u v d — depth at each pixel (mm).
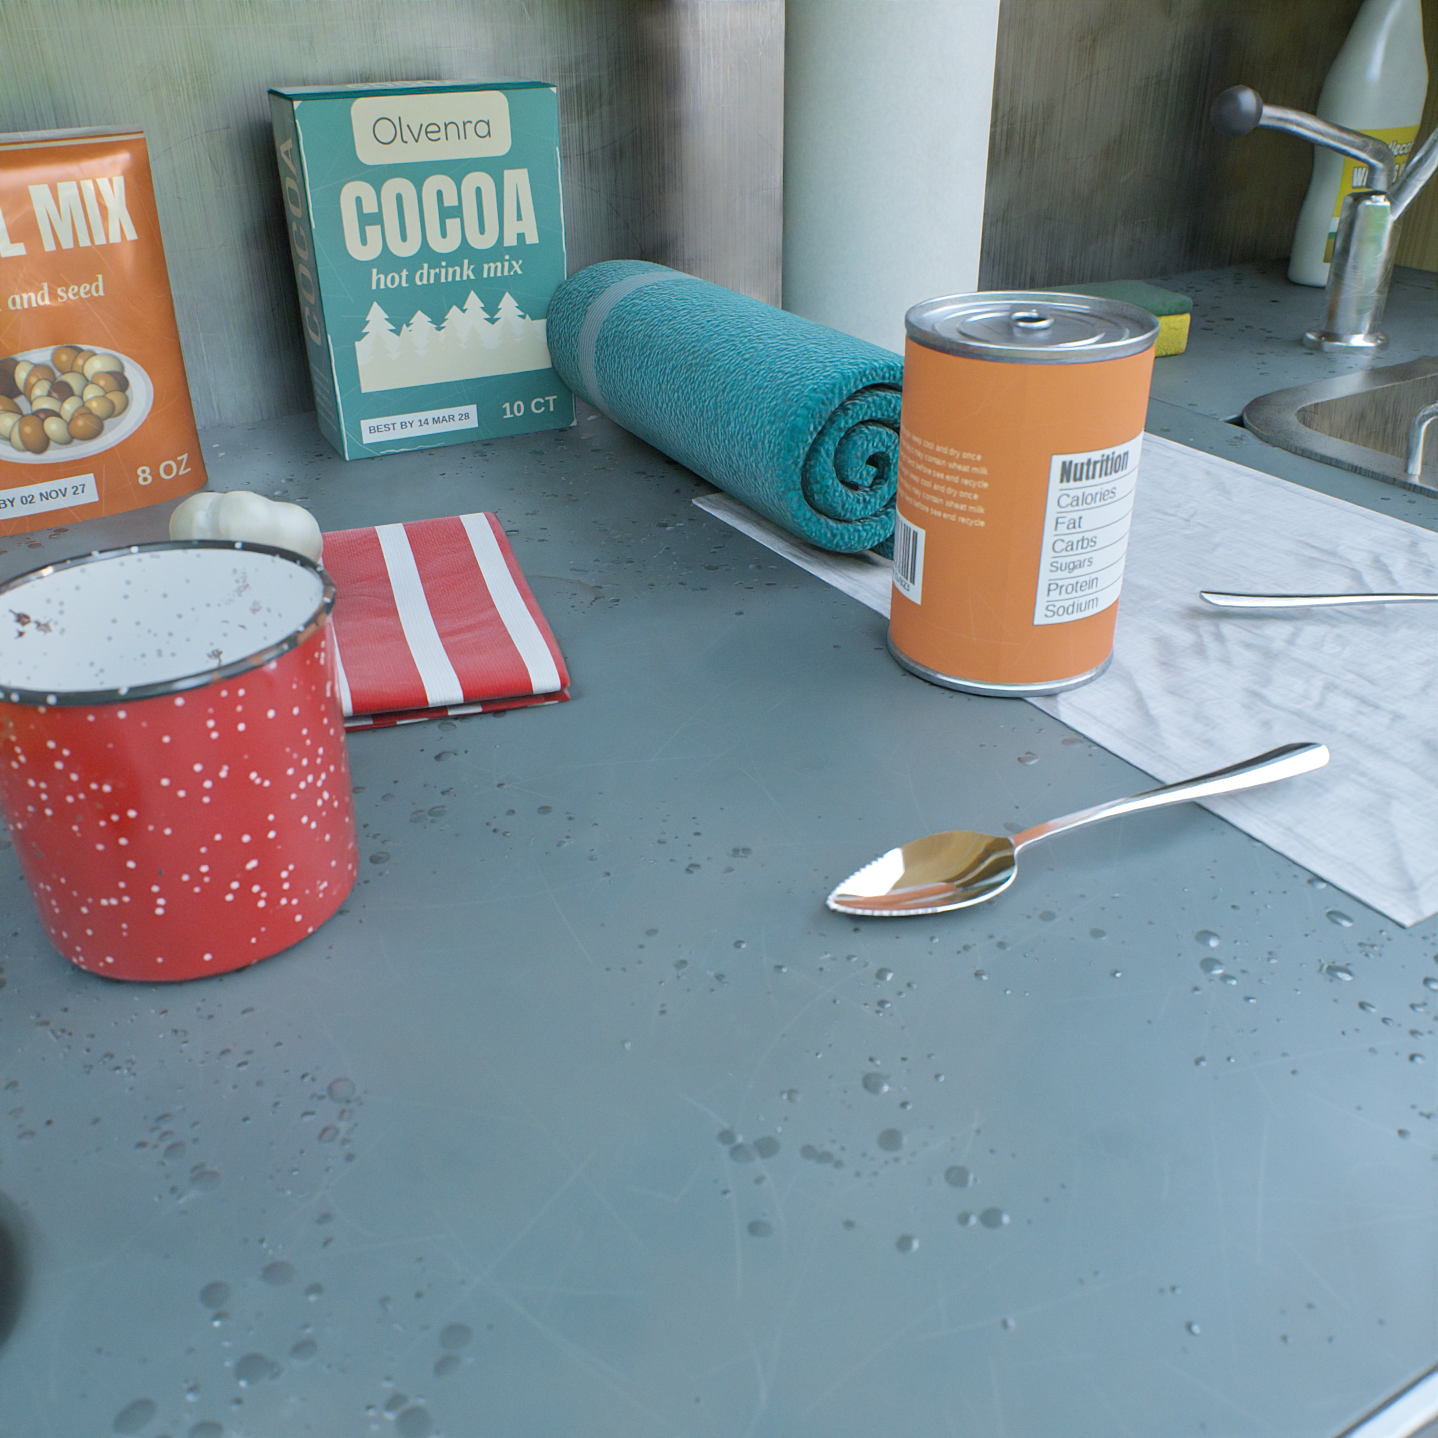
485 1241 263
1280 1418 229
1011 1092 295
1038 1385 235
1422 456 618
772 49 789
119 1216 269
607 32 738
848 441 505
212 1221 268
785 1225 265
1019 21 865
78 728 289
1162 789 380
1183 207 999
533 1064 304
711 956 336
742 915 350
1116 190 961
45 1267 259
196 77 650
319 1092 298
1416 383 761
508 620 485
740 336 543
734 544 569
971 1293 251
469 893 360
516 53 719
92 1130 289
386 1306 250
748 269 840
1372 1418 229
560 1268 257
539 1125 289
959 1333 244
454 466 660
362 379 654
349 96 601
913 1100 293
